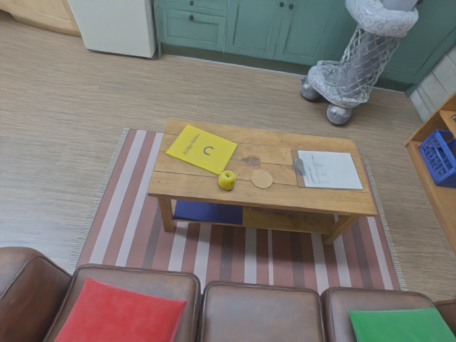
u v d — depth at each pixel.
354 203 1.198
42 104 1.862
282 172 1.243
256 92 2.284
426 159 1.937
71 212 1.437
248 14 2.057
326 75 2.110
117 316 0.743
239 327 0.872
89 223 1.417
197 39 2.233
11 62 2.059
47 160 1.604
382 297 1.001
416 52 2.236
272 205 1.141
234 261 1.403
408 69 2.359
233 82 2.320
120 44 2.200
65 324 0.739
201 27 2.151
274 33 2.159
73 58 2.210
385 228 1.663
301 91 2.255
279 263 1.431
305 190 1.201
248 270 1.386
